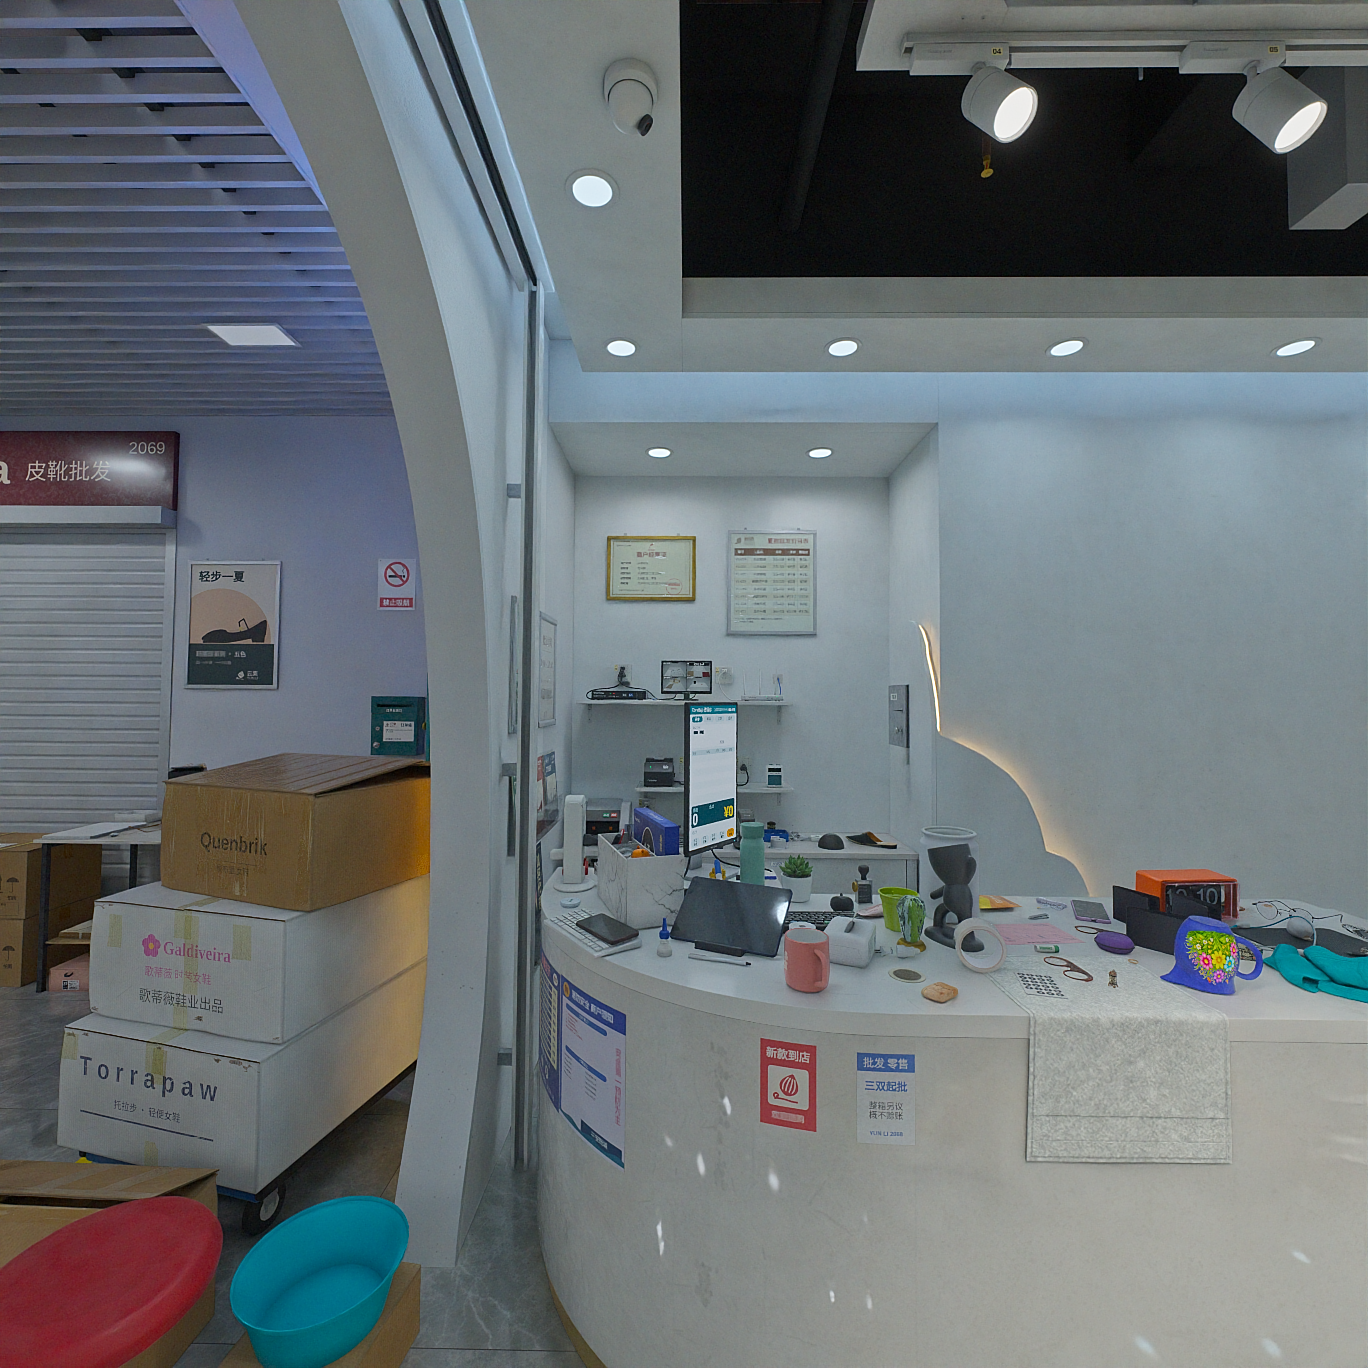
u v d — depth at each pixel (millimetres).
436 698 1903
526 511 2090
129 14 1568
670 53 1279
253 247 2373
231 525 3799
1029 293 2158
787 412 2703
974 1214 1131
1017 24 1296
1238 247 2375
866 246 2395
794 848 2924
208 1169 1529
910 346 2334
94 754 3758
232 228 2277
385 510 3789
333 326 2877
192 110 1870
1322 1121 1128
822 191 2404
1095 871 2621
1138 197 2387
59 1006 3018
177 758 3756
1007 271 2384
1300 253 2371
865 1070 1144
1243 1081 1132
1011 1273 1127
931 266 2389
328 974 1842
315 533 3790
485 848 1920
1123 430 2681
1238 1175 1127
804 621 3326
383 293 1487
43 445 3789
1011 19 1287
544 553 2659
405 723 3634
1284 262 2371
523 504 2064
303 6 1073
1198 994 1228
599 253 1857
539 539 2100
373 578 3776
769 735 3315
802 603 3329
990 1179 1133
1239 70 1326
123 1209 1110
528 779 2087
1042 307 2156
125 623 3785
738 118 2418
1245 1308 1119
